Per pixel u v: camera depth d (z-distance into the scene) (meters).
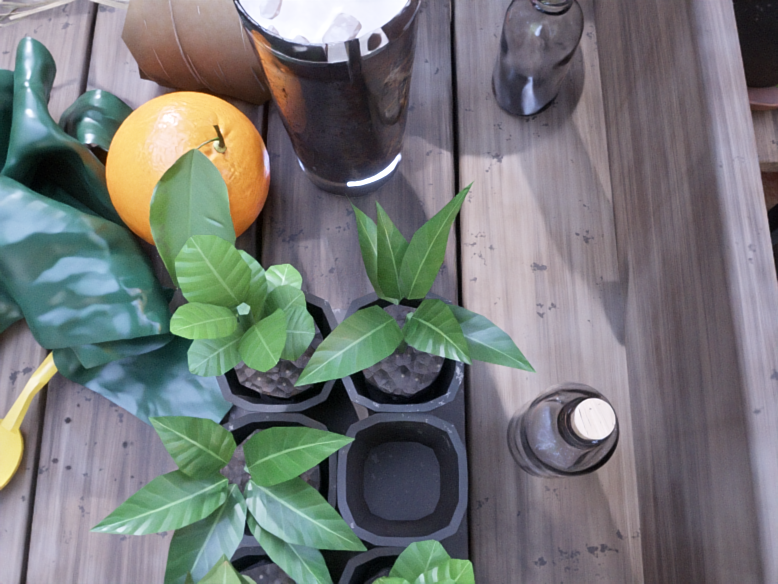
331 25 0.272
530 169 0.410
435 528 0.316
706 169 0.276
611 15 0.397
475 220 0.402
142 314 0.341
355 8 0.275
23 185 0.333
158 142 0.329
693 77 0.287
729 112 0.274
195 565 0.235
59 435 0.373
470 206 0.404
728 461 0.257
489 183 0.408
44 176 0.404
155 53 0.370
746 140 0.271
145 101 0.425
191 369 0.272
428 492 0.359
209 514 0.241
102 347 0.348
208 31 0.363
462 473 0.314
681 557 0.300
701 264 0.281
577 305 0.388
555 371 0.379
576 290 0.390
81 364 0.367
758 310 0.253
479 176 0.409
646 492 0.344
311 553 0.239
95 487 0.366
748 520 0.242
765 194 0.853
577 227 0.400
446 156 0.413
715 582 0.267
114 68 0.432
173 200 0.330
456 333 0.236
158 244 0.330
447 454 0.337
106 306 0.337
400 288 0.258
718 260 0.266
